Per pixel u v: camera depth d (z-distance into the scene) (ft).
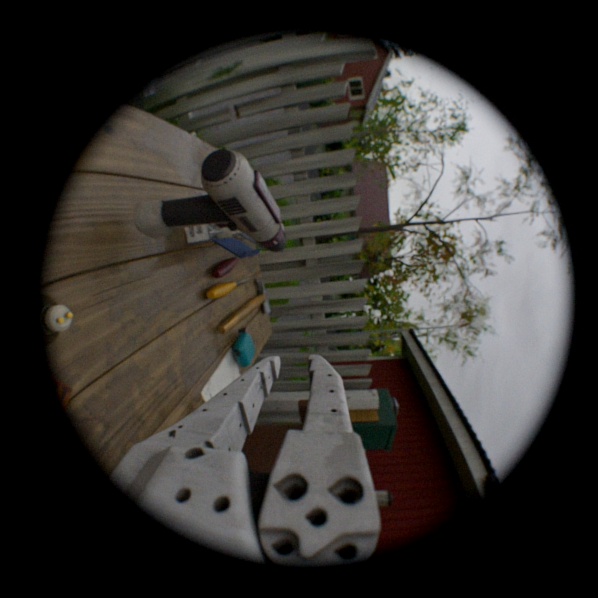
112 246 0.890
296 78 3.361
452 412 10.849
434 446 10.743
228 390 0.293
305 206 3.996
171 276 1.249
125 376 0.900
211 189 0.706
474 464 8.032
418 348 16.887
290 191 3.950
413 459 10.318
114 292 0.890
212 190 0.708
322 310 4.545
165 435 0.213
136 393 0.942
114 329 0.875
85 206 0.760
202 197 0.881
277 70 3.489
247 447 1.838
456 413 10.734
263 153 3.764
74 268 0.720
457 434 9.601
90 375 0.745
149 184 1.106
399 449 11.028
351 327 4.576
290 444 0.165
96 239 0.815
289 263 4.567
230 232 1.665
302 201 4.043
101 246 0.838
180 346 1.271
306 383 5.133
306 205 3.989
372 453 11.054
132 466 0.165
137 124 0.997
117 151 0.895
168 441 0.202
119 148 0.904
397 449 11.050
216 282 1.714
